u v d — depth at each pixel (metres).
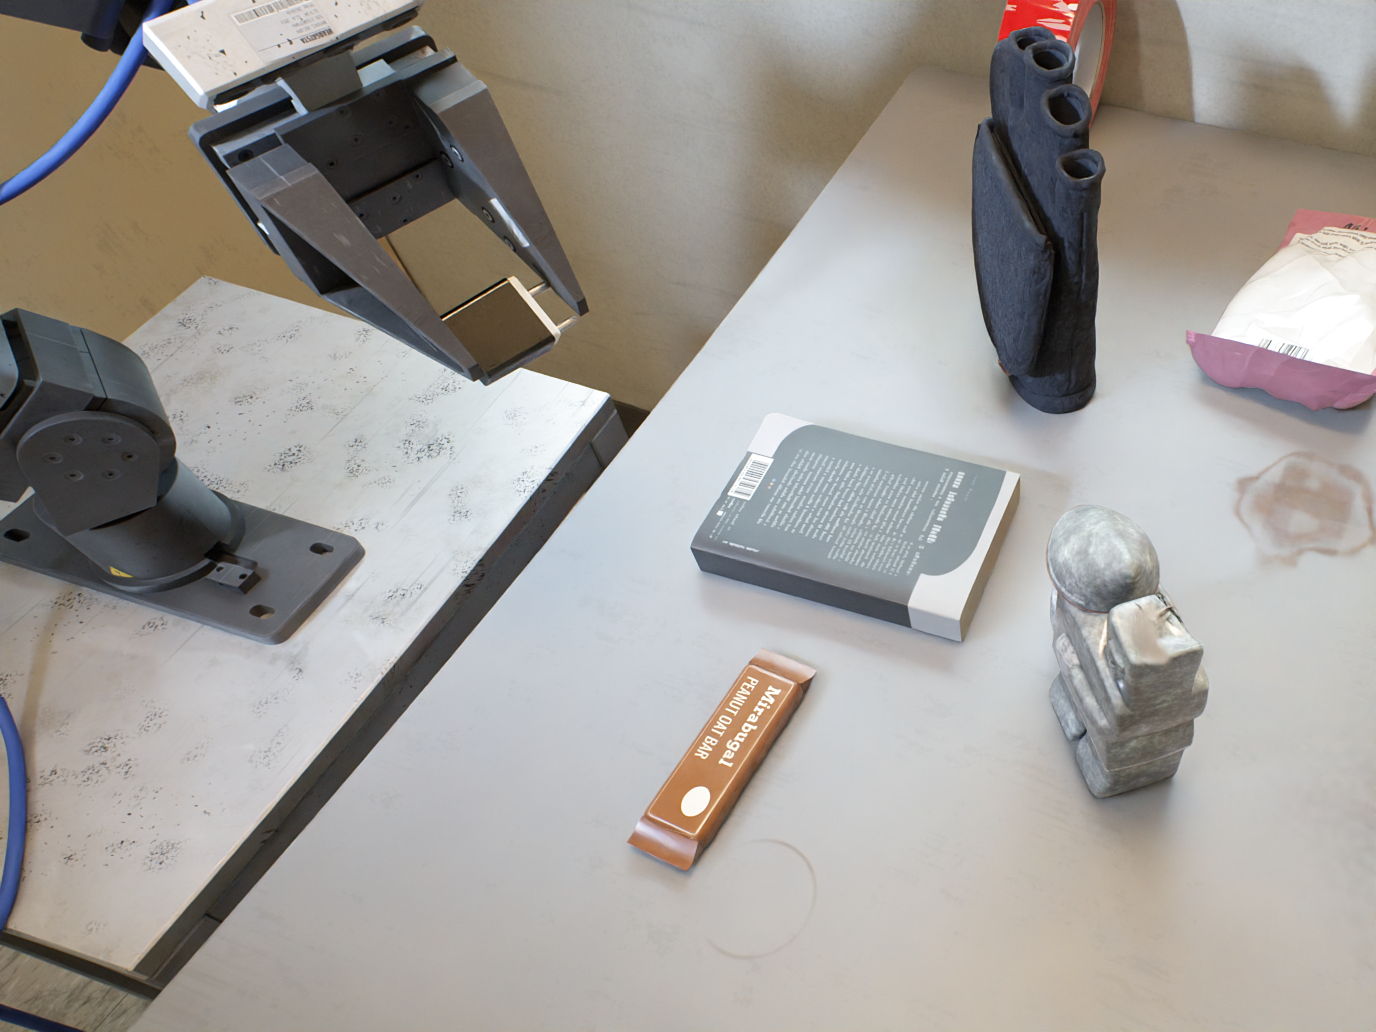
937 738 0.633
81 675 0.693
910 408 0.774
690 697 0.654
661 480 0.745
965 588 0.651
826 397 0.782
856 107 1.074
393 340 0.840
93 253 1.263
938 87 0.974
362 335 0.844
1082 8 0.818
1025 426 0.760
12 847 0.630
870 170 0.918
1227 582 0.684
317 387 0.816
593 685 0.661
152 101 1.271
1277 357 0.726
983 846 0.597
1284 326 0.740
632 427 1.692
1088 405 0.769
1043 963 0.564
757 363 0.802
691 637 0.676
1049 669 0.655
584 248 1.411
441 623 0.716
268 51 0.464
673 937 0.578
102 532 0.671
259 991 0.576
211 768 0.656
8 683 0.692
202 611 0.702
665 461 0.754
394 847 0.612
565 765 0.633
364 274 0.508
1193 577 0.687
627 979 0.568
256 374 0.824
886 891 0.586
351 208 0.547
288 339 0.842
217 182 1.350
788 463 0.712
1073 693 0.588
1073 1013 0.551
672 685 0.659
